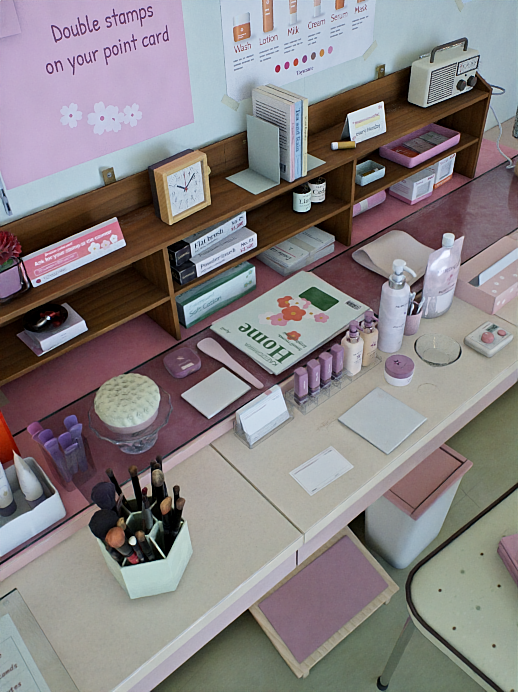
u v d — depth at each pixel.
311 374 1.091
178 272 1.151
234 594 0.878
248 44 1.165
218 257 1.197
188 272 1.163
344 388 1.149
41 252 0.986
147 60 1.050
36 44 0.925
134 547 0.777
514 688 1.036
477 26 1.591
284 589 1.526
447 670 1.479
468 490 1.838
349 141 1.303
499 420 2.027
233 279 1.270
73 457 0.942
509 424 2.014
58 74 0.966
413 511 1.450
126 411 0.939
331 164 1.263
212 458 1.043
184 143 1.184
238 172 1.252
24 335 1.076
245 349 1.164
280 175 1.227
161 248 1.077
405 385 1.149
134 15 0.998
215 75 1.154
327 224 1.456
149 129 1.118
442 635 1.108
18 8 0.885
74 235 1.012
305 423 1.091
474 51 1.445
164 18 1.033
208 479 1.012
